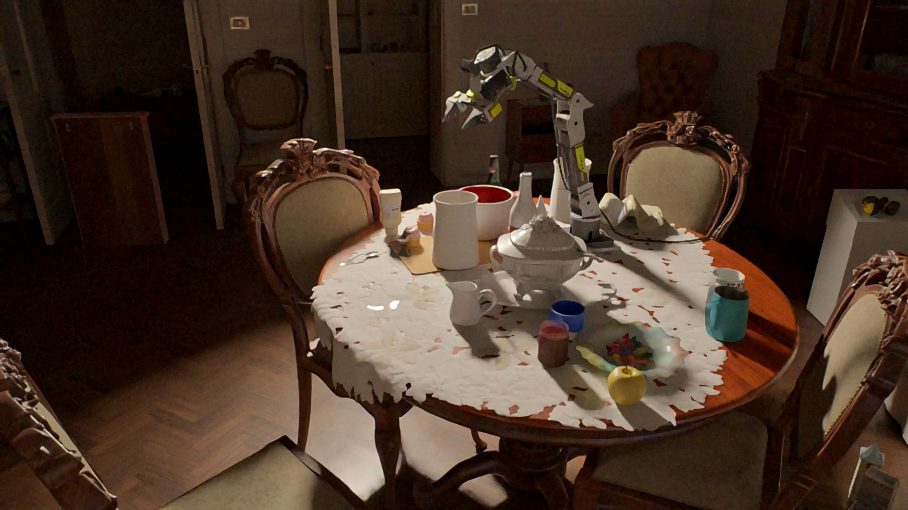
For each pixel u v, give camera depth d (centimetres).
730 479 153.7
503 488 219.7
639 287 182.7
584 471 163.4
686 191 259.5
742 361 148.8
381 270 191.5
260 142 468.1
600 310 170.3
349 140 654.1
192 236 420.6
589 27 502.9
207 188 510.8
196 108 601.8
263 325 317.6
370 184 231.4
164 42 612.3
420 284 183.3
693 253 204.8
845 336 147.9
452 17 470.1
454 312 162.2
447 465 229.6
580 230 206.2
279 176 205.7
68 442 110.8
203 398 263.8
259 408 258.2
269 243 202.8
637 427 127.1
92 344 300.5
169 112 596.7
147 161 387.0
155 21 603.5
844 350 143.8
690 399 135.4
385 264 195.4
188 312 328.8
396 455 192.8
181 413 254.9
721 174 252.9
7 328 312.9
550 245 166.2
